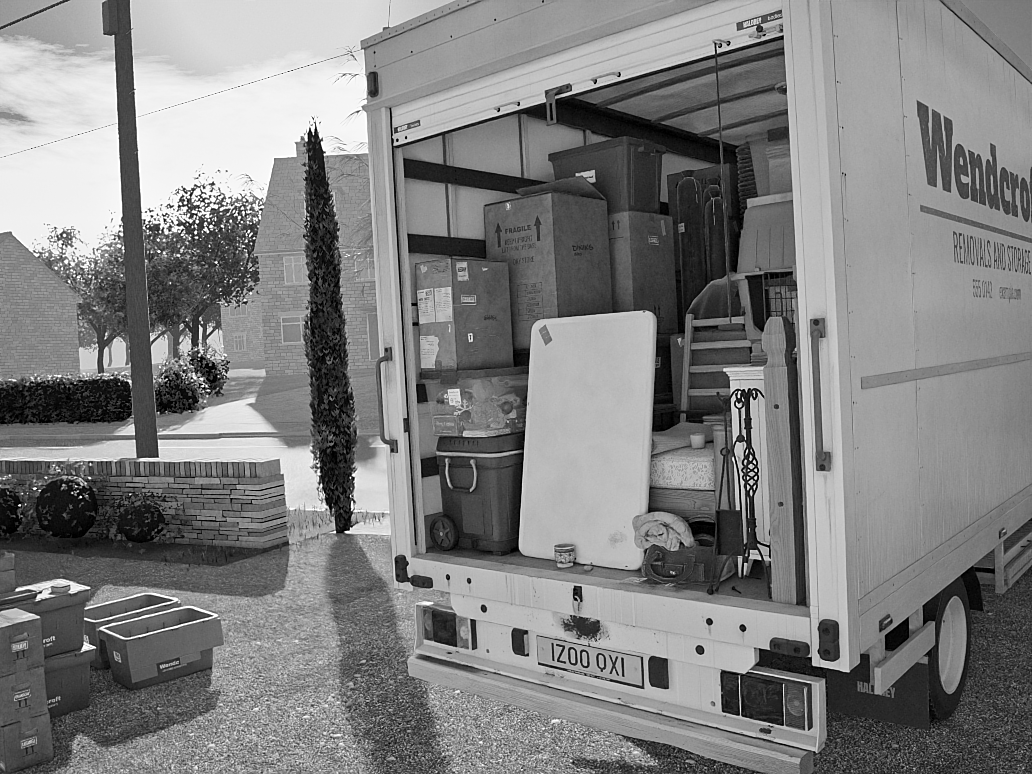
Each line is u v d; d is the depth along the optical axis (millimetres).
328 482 9610
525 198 4535
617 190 4856
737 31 3065
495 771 3931
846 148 2973
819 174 2865
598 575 3719
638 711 3437
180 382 24606
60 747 4379
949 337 3804
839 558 2895
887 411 3210
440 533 4357
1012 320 4678
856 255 3015
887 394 3214
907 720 3865
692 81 5168
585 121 5433
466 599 4055
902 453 3325
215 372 28761
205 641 5391
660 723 3313
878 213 3185
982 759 3717
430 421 4487
